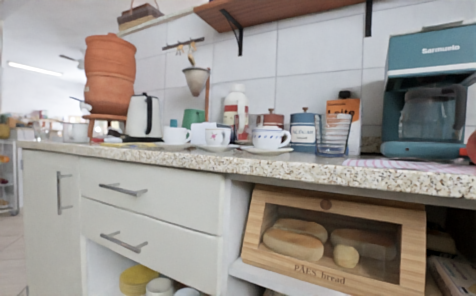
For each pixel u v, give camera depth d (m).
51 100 6.757
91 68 0.977
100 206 0.619
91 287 0.709
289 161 0.346
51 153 0.762
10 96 5.874
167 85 1.126
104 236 0.541
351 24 0.720
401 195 0.299
